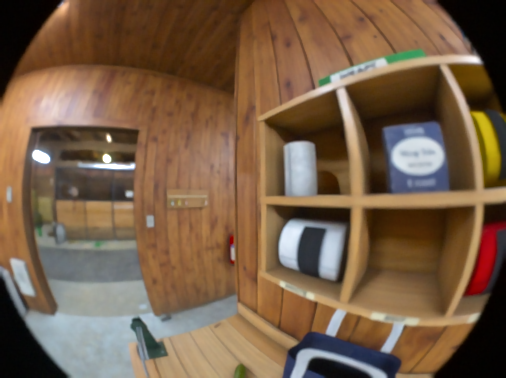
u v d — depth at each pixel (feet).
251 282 1.811
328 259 0.679
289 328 1.261
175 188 5.018
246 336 1.418
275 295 1.475
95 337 1.522
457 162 0.258
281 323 1.359
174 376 0.613
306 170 0.855
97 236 10.019
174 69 4.451
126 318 3.165
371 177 0.770
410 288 0.409
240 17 2.317
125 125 3.818
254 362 0.973
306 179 0.853
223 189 6.240
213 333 1.438
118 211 11.617
